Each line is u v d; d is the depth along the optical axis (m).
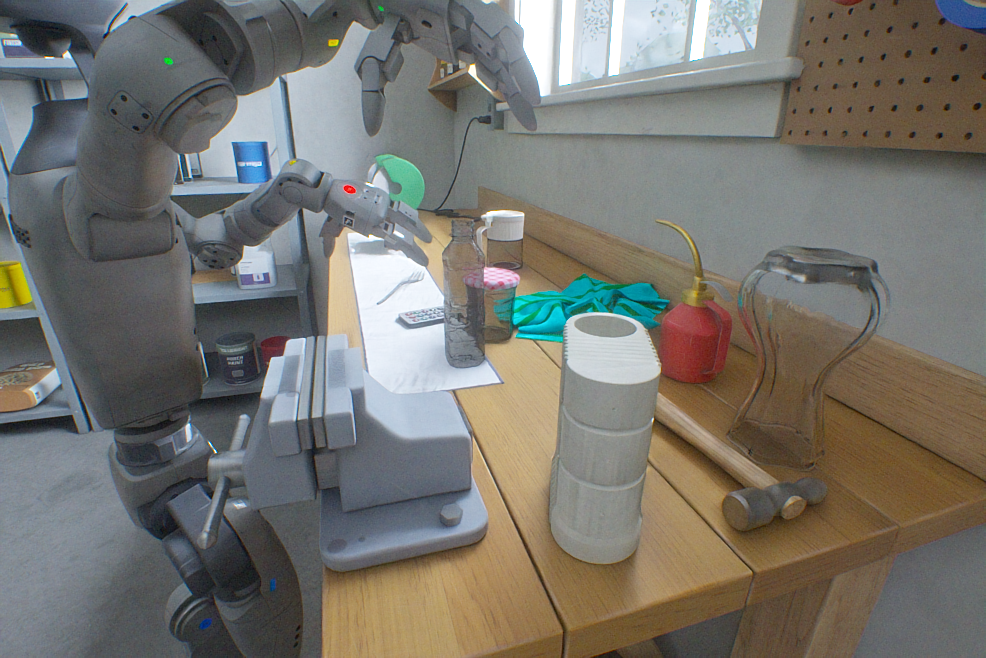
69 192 0.403
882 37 0.496
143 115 0.303
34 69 1.591
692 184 0.837
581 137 1.197
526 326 0.799
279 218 0.695
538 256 1.267
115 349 0.507
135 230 0.429
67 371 1.889
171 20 0.312
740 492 0.392
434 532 0.373
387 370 0.656
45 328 1.815
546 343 0.746
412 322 0.796
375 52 0.398
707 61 0.931
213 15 0.330
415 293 0.968
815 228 0.623
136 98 0.297
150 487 0.596
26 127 1.952
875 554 0.400
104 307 0.488
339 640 0.306
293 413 0.322
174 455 0.626
